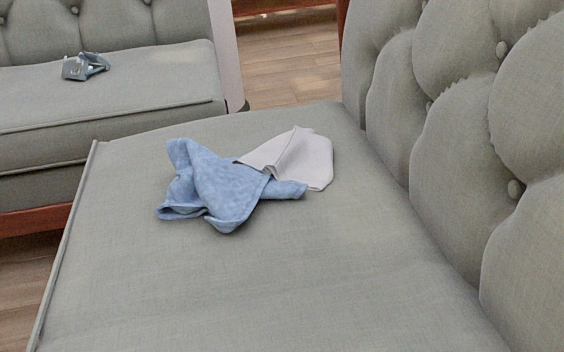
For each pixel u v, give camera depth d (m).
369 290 0.676
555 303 0.492
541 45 0.550
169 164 0.998
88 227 0.860
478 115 0.641
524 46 0.574
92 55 1.498
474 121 0.643
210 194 0.806
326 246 0.763
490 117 0.607
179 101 1.315
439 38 0.735
